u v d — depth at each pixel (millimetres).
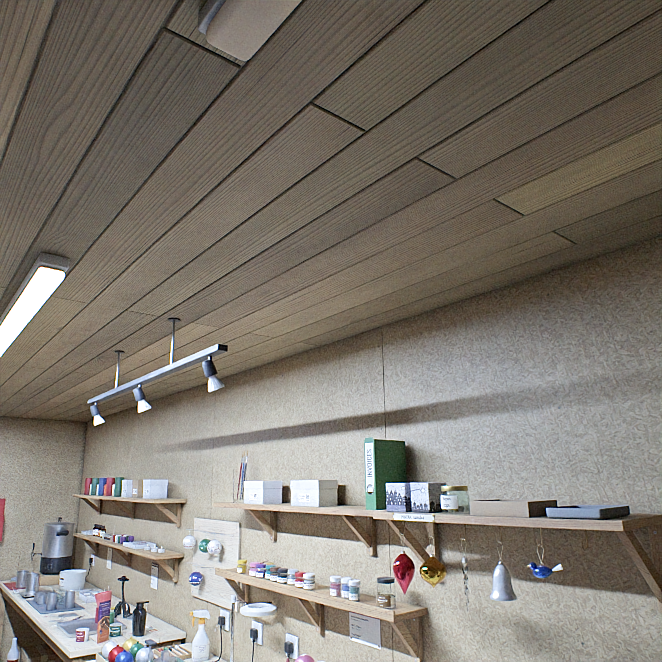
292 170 1001
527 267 1471
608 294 1366
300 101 817
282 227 1225
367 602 1733
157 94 795
